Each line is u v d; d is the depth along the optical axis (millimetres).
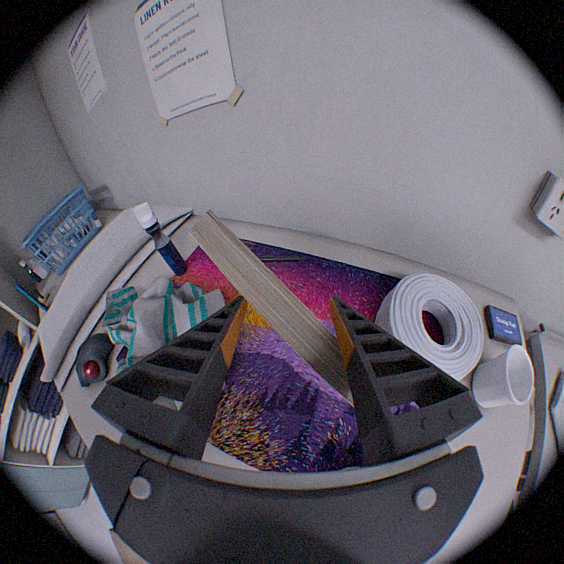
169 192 449
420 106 123
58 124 287
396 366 64
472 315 168
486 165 119
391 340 72
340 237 356
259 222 417
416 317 187
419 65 80
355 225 319
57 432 318
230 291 307
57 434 310
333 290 288
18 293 320
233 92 194
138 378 56
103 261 390
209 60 149
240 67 158
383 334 76
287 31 100
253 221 422
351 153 221
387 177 224
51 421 328
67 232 422
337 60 120
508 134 66
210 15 78
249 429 177
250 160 296
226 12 76
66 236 421
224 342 77
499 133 76
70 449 372
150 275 355
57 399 418
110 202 663
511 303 203
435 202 209
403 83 110
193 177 376
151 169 396
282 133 236
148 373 57
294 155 260
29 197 344
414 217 248
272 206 365
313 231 374
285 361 228
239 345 248
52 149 364
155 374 56
